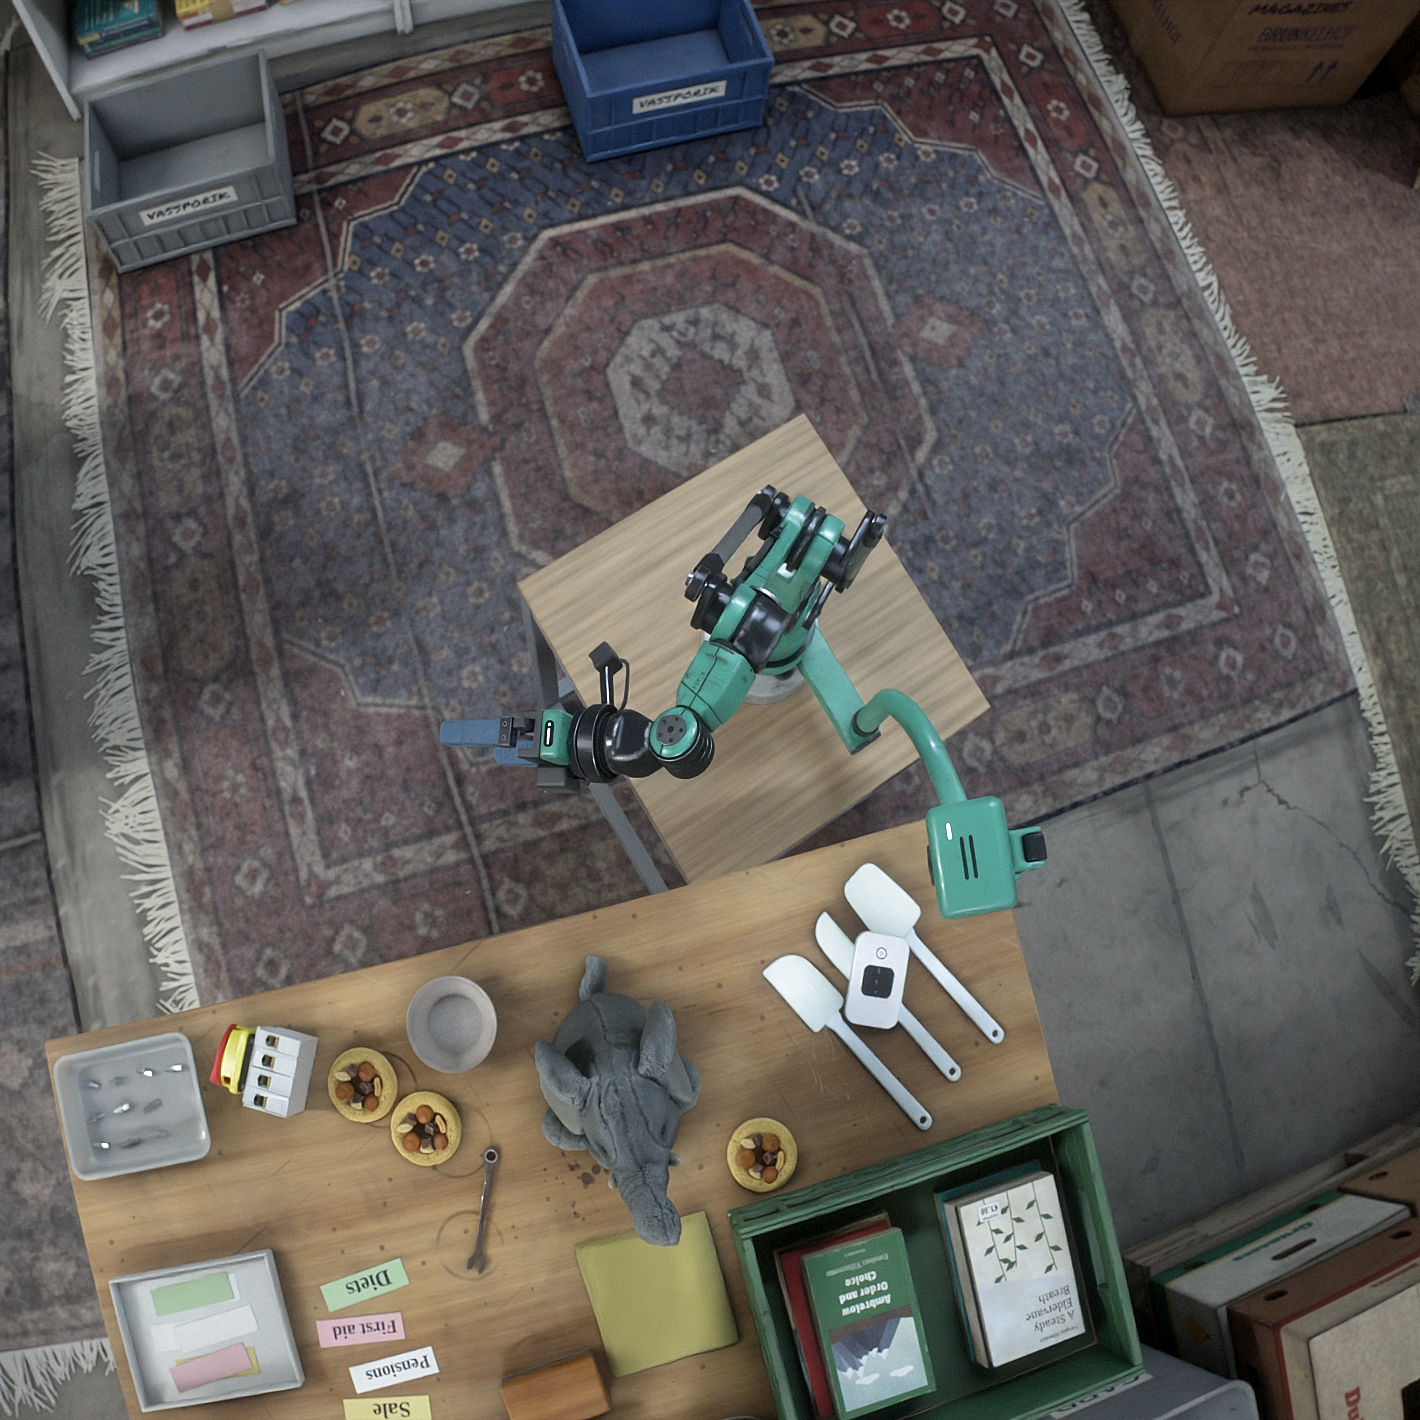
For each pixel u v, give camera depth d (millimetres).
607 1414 1211
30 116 2366
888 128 2504
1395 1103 2112
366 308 2305
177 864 2037
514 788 2118
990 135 2525
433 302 2318
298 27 2356
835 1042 1325
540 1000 1310
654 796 1435
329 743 2109
